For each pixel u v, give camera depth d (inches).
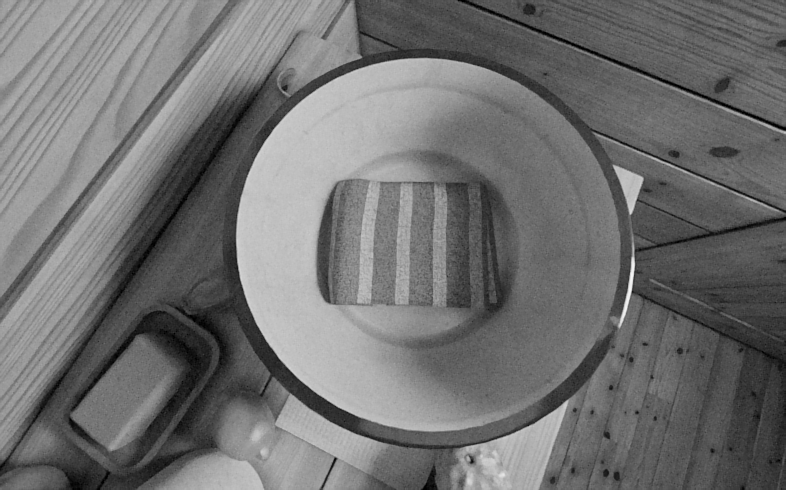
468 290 11.77
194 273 12.79
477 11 16.21
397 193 12.66
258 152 9.30
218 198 13.52
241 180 9.09
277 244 10.58
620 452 36.82
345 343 10.92
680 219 23.64
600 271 9.12
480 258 12.04
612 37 14.40
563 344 8.89
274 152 9.79
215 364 11.28
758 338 36.09
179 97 11.18
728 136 16.11
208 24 10.95
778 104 13.78
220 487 9.61
